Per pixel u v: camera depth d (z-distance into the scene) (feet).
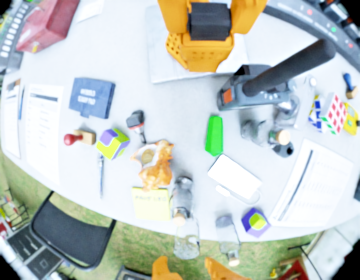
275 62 0.647
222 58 0.396
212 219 0.811
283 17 0.550
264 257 3.344
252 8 0.184
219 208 0.796
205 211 0.810
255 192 0.754
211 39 0.326
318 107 0.548
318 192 0.682
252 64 0.352
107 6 0.730
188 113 0.754
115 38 0.754
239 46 0.620
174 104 0.758
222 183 0.775
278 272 3.365
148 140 0.802
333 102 0.451
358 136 0.561
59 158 0.930
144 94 0.774
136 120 0.684
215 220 0.810
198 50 0.355
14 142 1.048
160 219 0.831
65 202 4.134
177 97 0.752
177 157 0.791
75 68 0.818
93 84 0.755
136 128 0.692
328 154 0.645
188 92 0.741
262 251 3.323
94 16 0.752
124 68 0.771
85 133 0.793
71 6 0.681
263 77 0.230
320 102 0.525
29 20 0.568
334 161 0.638
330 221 0.676
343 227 1.804
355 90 0.462
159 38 0.670
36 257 2.434
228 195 0.778
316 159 0.666
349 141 0.593
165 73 0.691
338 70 0.549
